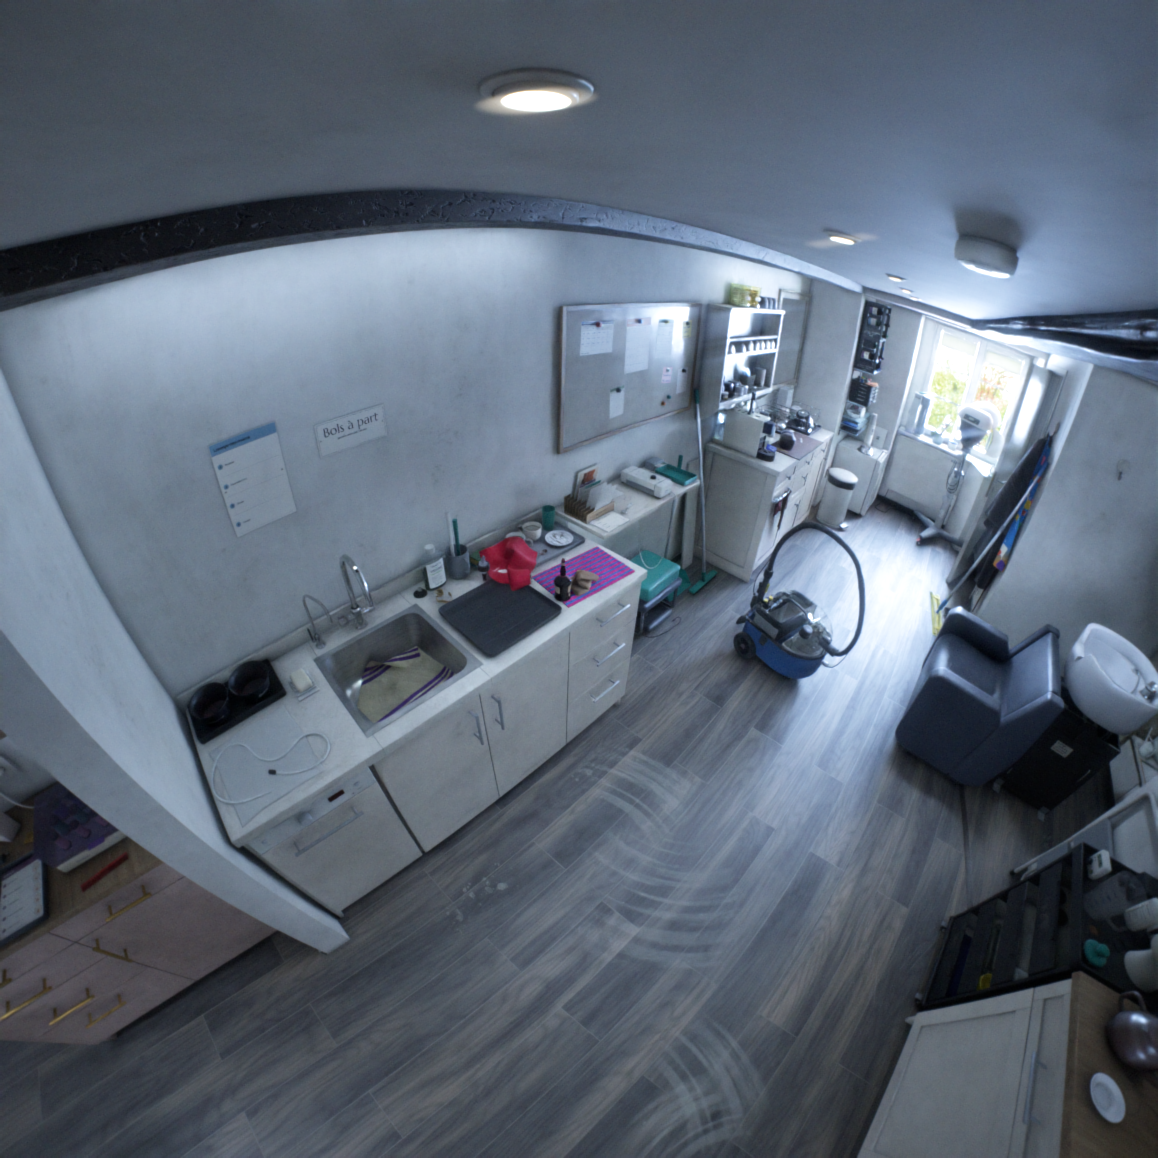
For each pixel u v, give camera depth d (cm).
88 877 68.5
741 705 246.1
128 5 8.2
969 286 98.0
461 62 21.0
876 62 15.0
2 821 66.2
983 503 294.4
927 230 52.9
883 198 44.0
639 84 25.2
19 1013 51.3
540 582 182.8
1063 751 150.2
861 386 365.0
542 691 175.8
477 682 142.5
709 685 258.1
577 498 217.3
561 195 88.0
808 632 236.2
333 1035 104.2
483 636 158.3
